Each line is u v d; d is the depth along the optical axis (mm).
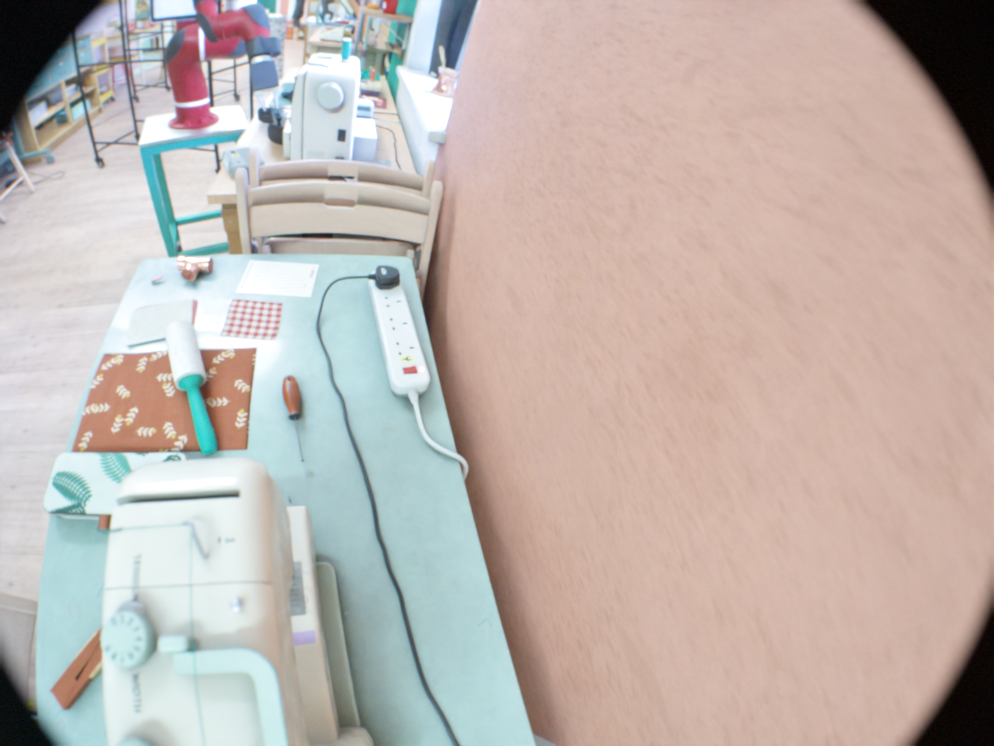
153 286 567
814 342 184
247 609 156
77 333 1152
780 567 205
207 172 2061
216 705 123
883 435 147
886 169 125
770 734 187
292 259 709
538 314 495
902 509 135
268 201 675
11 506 731
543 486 507
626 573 354
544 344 486
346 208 766
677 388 292
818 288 178
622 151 318
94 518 335
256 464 211
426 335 689
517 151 511
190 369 454
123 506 157
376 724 332
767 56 168
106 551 329
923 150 103
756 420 226
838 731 141
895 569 135
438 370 976
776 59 163
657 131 275
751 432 230
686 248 269
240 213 650
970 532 99
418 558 460
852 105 131
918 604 118
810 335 186
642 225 310
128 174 1849
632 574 345
